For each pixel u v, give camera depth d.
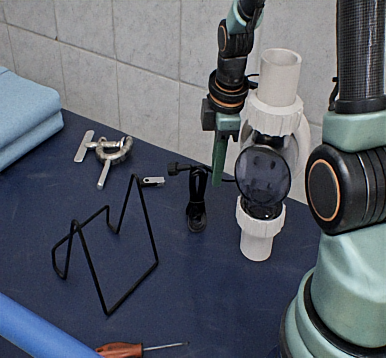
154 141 1.205
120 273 0.758
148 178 0.938
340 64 0.402
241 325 0.689
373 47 0.382
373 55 0.383
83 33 1.173
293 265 0.783
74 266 0.766
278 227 0.750
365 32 0.380
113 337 0.665
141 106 1.176
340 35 0.398
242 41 0.636
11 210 0.867
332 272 0.415
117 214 0.867
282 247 0.815
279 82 0.623
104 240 0.815
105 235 0.824
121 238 0.819
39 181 0.938
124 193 0.914
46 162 0.989
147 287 0.736
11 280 0.739
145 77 1.129
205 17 0.974
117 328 0.677
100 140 1.016
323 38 0.867
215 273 0.764
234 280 0.754
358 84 0.390
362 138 0.391
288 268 0.778
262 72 0.636
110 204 0.888
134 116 1.204
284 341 0.485
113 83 1.193
